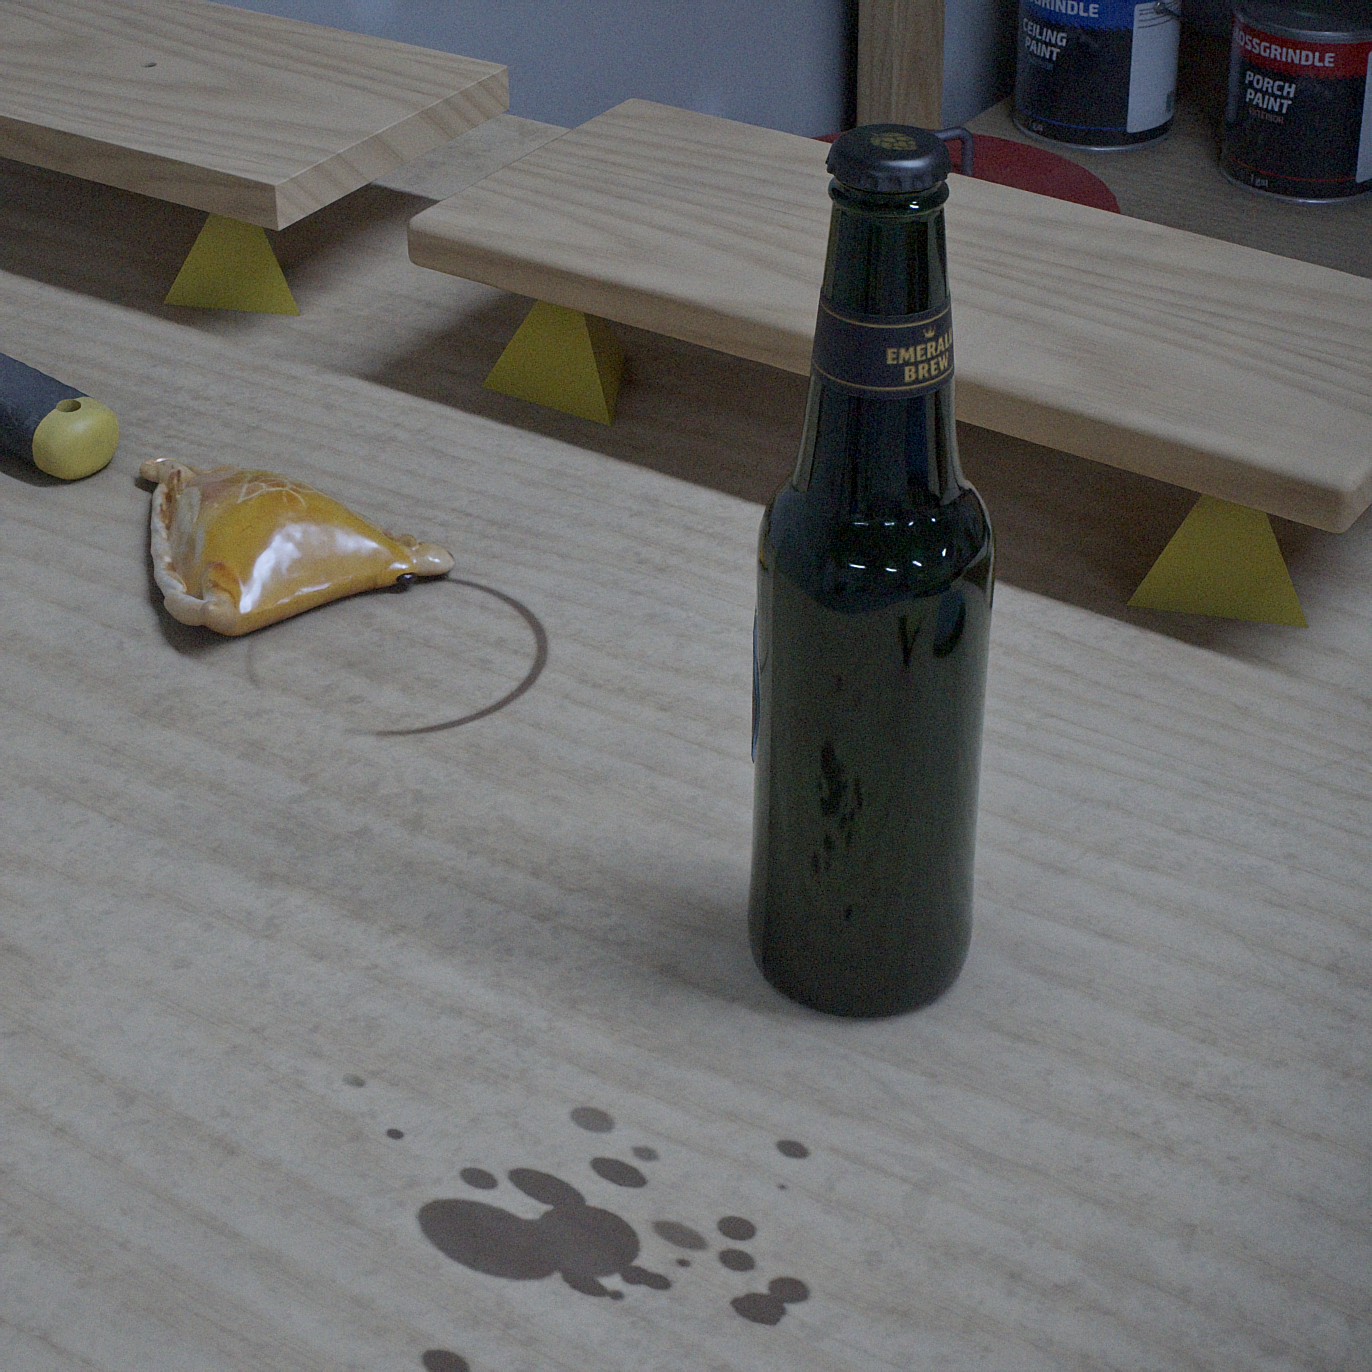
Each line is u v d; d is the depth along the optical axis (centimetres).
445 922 78.4
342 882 80.3
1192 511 88.3
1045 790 81.8
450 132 112.2
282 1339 65.6
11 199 123.1
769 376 104.5
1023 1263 66.0
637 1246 67.4
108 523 98.3
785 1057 72.8
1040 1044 72.5
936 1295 65.4
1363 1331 63.2
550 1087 72.4
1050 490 96.3
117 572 95.5
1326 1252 65.5
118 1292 67.2
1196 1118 69.7
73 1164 71.1
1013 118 258.4
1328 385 87.0
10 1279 67.8
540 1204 68.9
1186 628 88.5
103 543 97.2
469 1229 68.3
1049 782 82.1
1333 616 88.6
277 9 183.7
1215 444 84.3
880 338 64.1
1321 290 92.7
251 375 107.1
